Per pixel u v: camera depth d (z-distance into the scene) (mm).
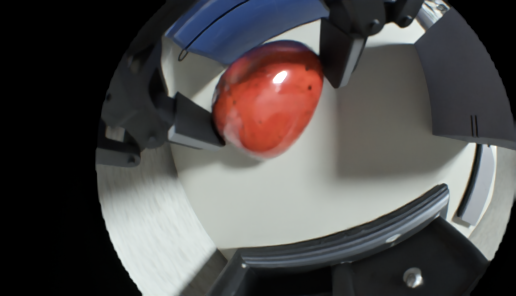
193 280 65
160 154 99
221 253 134
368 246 81
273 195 101
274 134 52
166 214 83
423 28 55
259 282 94
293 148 94
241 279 78
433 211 71
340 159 92
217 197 108
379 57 76
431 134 81
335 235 97
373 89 82
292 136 61
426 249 53
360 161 91
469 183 78
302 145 93
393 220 84
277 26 68
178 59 88
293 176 97
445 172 83
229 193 106
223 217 112
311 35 79
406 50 70
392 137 86
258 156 61
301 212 101
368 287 53
